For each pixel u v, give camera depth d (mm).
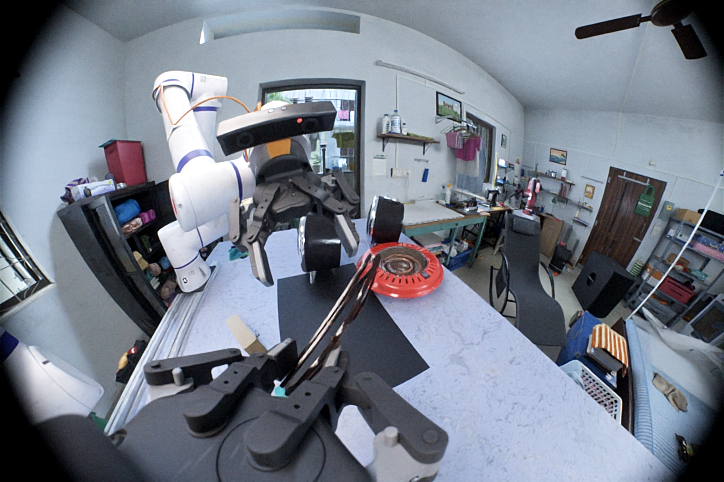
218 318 384
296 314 485
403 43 995
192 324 309
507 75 1244
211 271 544
